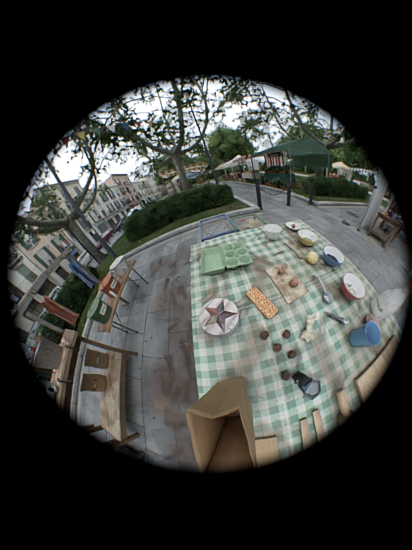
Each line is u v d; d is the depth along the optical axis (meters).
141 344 1.035
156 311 1.311
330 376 0.107
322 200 2.051
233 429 0.079
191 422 0.060
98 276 2.620
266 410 0.121
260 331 0.278
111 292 0.962
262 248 0.490
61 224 1.614
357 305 0.169
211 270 0.488
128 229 2.930
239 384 0.153
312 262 0.332
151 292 1.567
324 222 1.491
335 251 0.297
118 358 0.717
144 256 2.474
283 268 0.381
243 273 0.432
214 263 0.511
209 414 0.067
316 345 0.183
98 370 0.794
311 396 0.079
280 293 0.330
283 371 0.180
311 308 0.255
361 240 0.867
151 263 2.123
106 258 3.894
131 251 2.803
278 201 2.664
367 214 0.706
